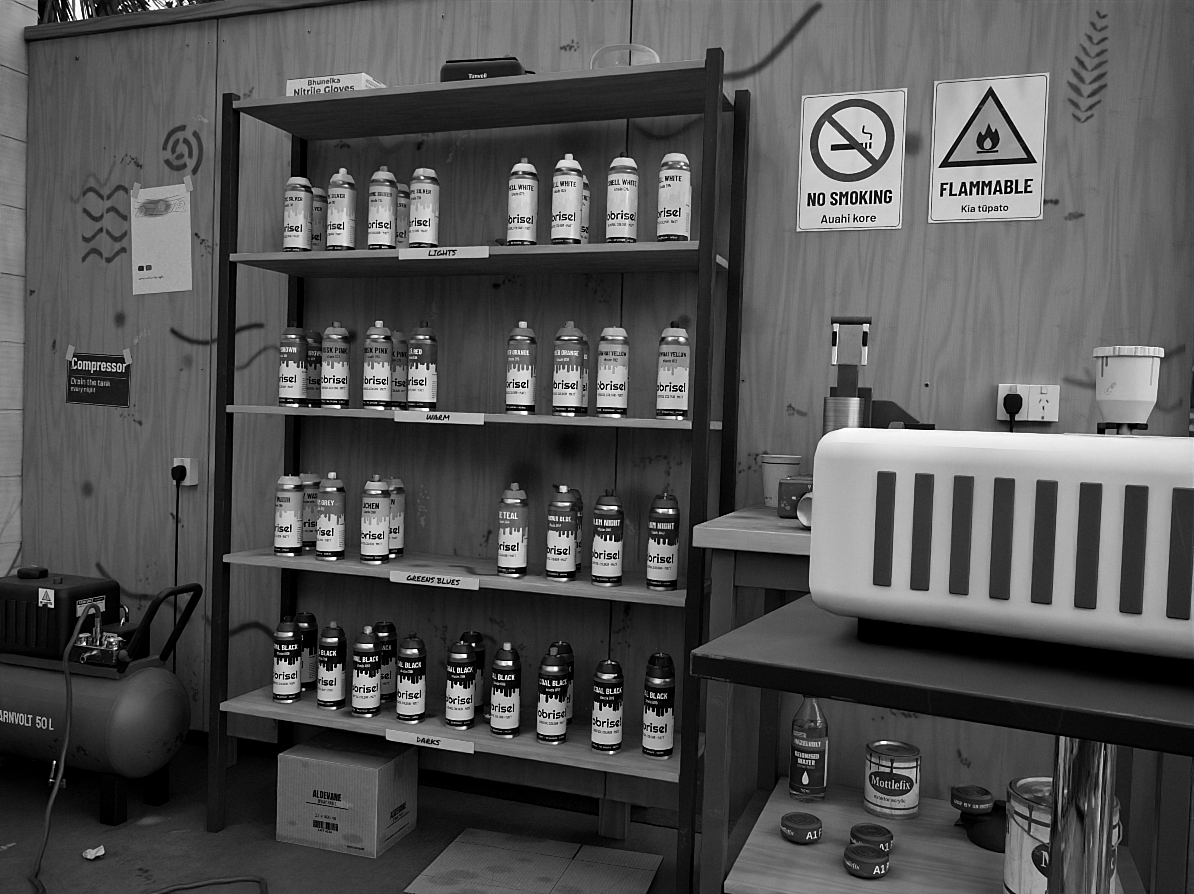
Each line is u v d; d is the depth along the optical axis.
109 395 2.955
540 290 2.491
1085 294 2.083
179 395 2.871
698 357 2.042
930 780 2.204
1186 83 2.014
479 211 2.543
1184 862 1.519
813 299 2.269
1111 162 2.062
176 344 2.871
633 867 2.347
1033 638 0.419
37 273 3.041
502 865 2.333
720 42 2.328
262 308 2.770
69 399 3.007
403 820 2.485
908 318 2.201
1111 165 2.062
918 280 2.192
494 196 2.528
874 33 2.213
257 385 2.780
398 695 2.354
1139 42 2.040
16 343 3.054
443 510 2.594
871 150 2.218
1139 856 2.070
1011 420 2.086
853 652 0.446
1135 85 2.044
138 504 2.929
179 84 2.849
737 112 2.273
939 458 0.431
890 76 2.203
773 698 2.246
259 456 2.783
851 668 0.416
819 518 0.459
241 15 2.775
